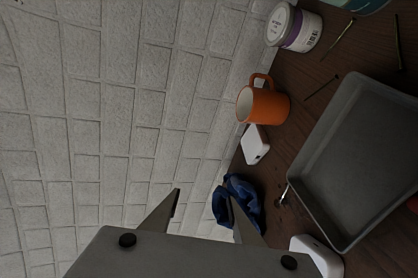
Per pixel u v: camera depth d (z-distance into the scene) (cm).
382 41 32.0
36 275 89.0
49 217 74.0
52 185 66.6
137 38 49.4
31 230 75.1
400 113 29.0
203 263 7.8
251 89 46.3
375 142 31.5
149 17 47.7
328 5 41.5
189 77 57.3
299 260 8.8
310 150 40.6
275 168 51.8
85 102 54.8
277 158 51.5
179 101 60.4
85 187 69.9
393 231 28.8
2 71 47.4
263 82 63.4
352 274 33.2
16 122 53.7
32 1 42.3
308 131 43.4
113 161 66.7
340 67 38.0
